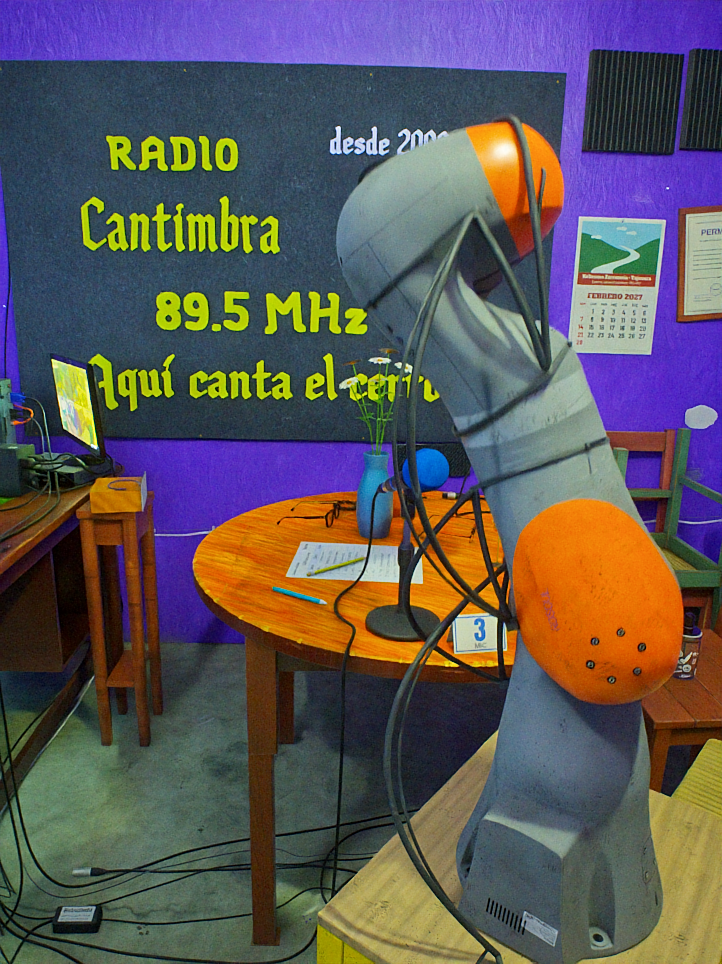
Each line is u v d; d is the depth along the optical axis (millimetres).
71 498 1930
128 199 2256
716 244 2341
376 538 1655
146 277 2321
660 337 2432
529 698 772
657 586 623
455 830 893
